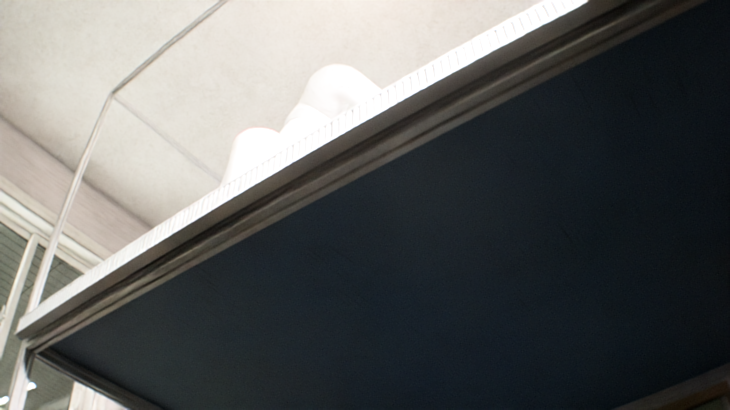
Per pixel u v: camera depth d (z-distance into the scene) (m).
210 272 1.190
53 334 1.319
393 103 0.871
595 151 0.960
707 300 1.291
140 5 2.446
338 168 0.943
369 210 1.062
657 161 0.973
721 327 1.388
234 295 1.246
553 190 1.027
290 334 1.354
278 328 1.336
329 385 1.534
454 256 1.155
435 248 1.137
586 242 1.128
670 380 1.591
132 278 1.185
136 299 1.263
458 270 1.186
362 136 0.914
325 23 2.549
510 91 0.835
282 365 1.459
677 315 1.332
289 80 2.767
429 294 1.243
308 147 0.946
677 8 0.719
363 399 1.594
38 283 1.515
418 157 0.973
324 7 2.491
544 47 0.805
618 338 1.395
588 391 1.603
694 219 1.082
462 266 1.177
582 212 1.067
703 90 0.859
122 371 1.509
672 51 0.810
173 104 2.851
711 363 1.533
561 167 0.987
